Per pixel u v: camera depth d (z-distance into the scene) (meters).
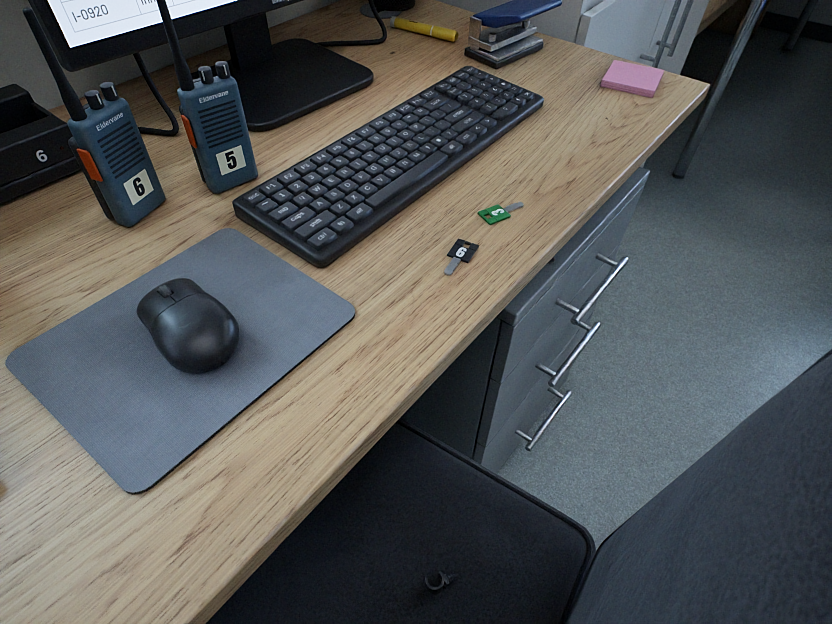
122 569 0.351
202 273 0.526
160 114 0.729
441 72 0.833
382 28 0.897
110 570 0.351
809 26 2.738
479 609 0.575
